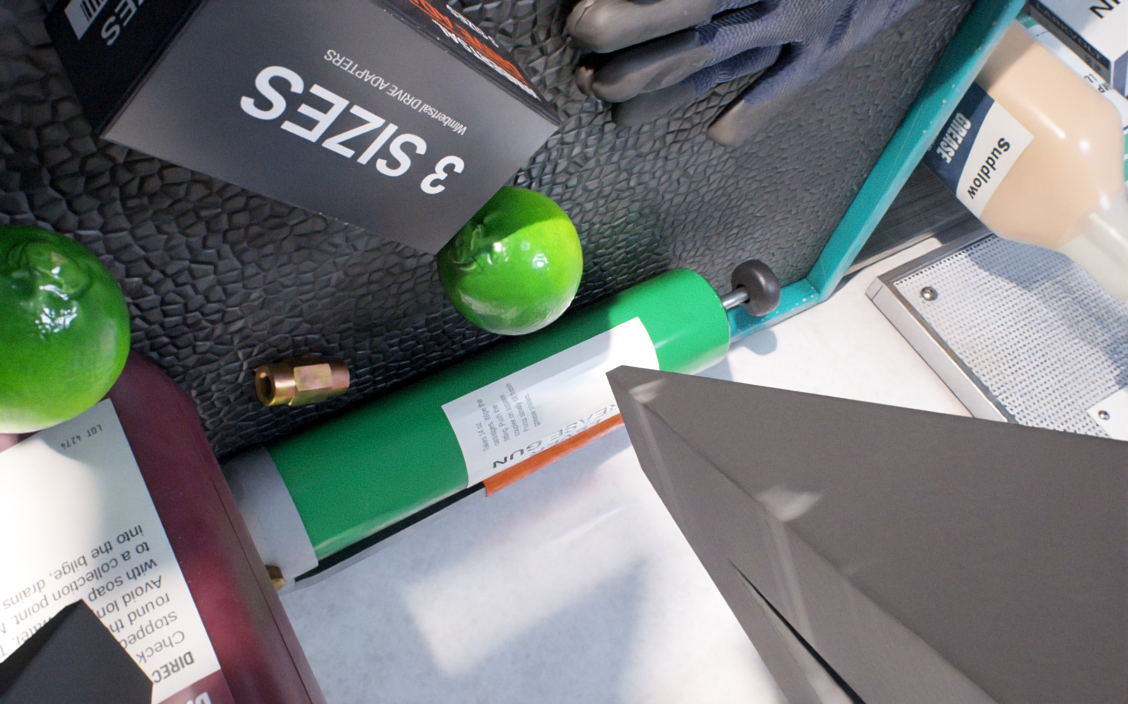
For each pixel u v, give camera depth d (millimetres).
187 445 308
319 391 374
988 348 619
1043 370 615
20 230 233
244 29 195
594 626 498
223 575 275
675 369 467
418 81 233
